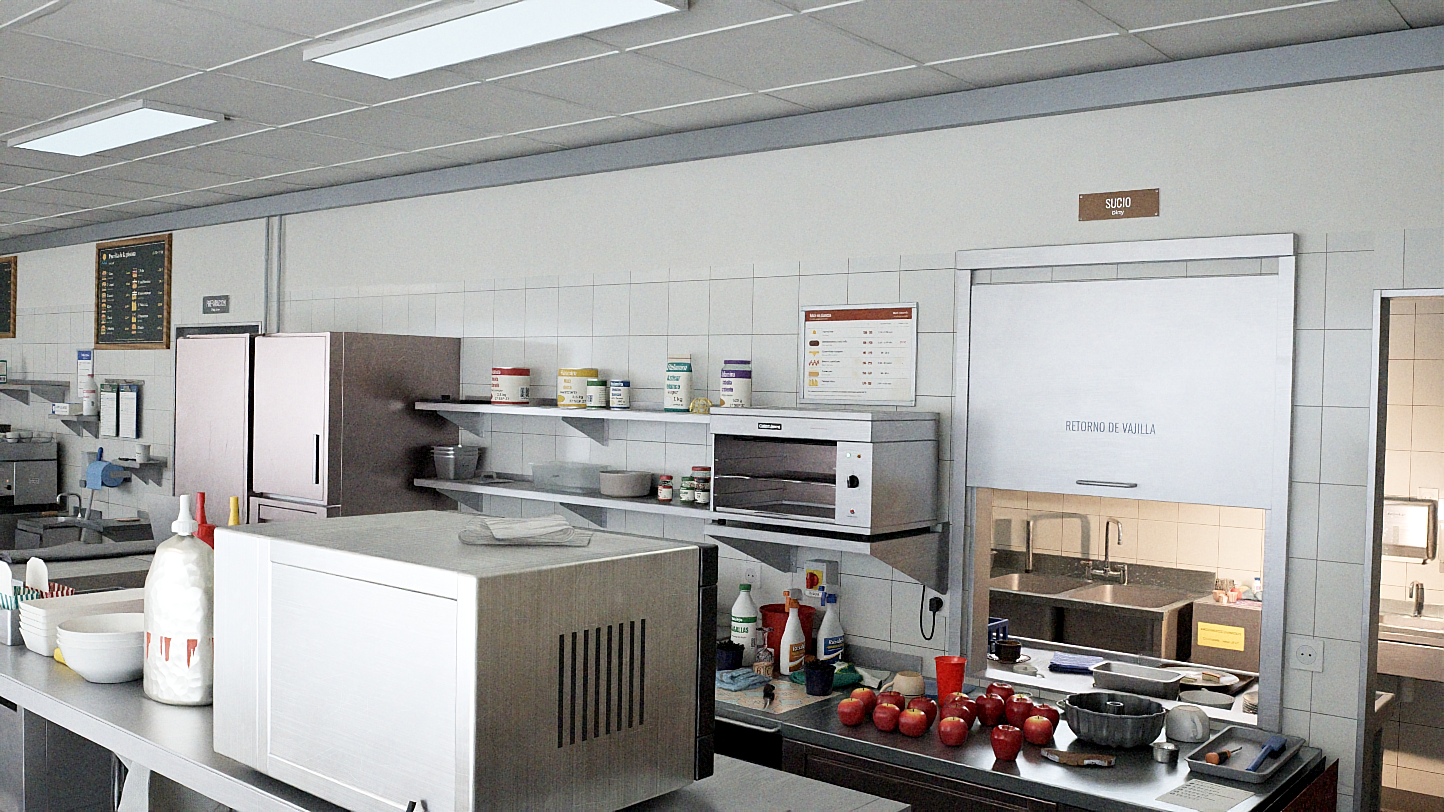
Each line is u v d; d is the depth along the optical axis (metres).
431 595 1.122
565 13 3.017
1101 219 3.546
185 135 4.777
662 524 4.640
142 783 2.045
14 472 7.766
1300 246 3.203
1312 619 3.184
